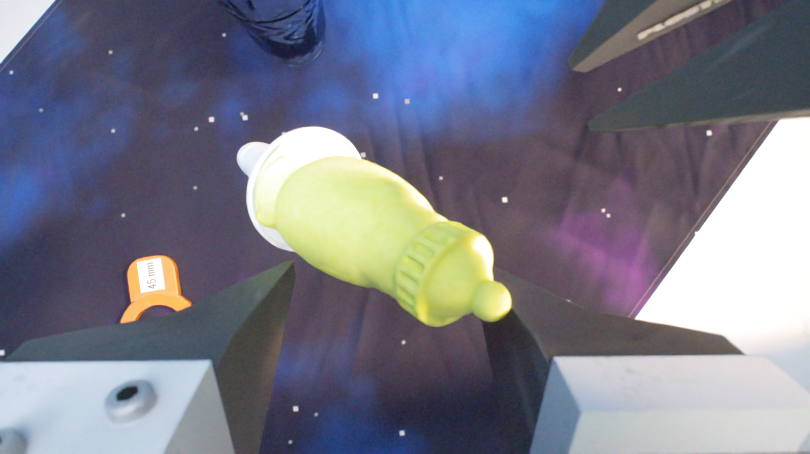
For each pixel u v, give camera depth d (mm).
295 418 343
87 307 344
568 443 64
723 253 359
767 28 56
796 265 360
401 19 363
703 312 356
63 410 58
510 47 364
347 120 357
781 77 55
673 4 72
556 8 367
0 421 57
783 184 364
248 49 359
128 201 350
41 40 355
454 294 92
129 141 352
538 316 87
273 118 356
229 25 360
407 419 345
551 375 70
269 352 101
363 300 350
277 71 358
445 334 350
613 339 77
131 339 75
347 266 109
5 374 64
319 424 344
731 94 61
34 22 357
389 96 359
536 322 84
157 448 53
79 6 358
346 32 362
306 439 343
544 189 358
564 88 363
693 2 73
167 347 73
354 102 358
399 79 360
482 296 90
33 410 58
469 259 94
